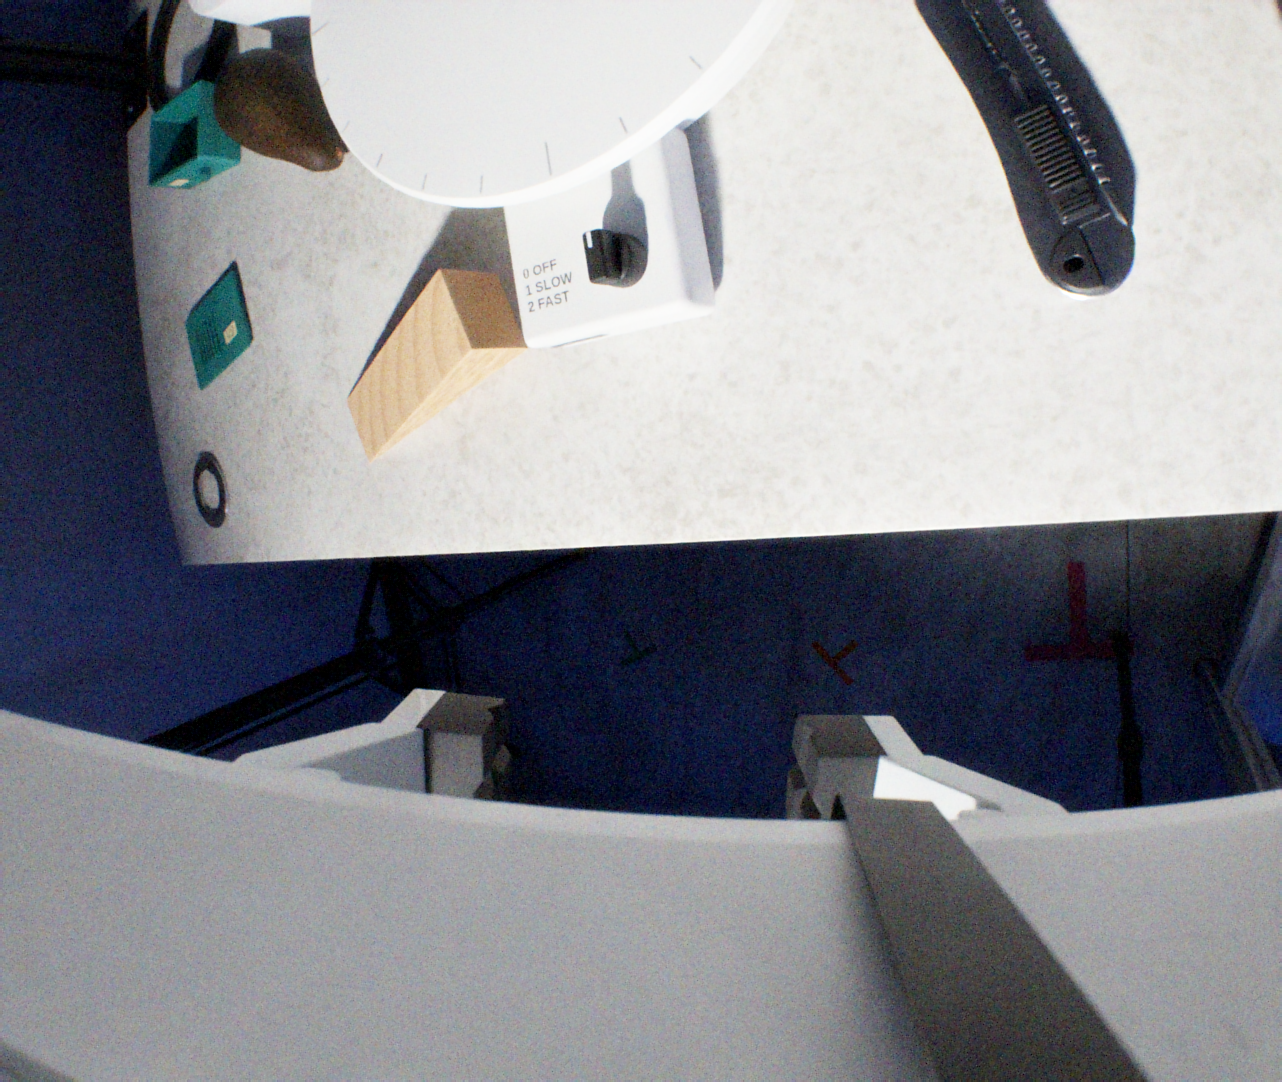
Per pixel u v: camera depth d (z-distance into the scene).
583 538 0.368
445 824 0.052
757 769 1.215
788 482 0.304
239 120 0.369
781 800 1.201
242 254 0.484
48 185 0.924
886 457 0.279
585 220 0.286
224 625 1.229
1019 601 0.925
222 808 0.050
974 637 0.971
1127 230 0.195
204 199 0.503
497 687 1.514
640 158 0.267
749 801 1.237
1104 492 0.235
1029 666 0.933
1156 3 0.177
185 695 1.149
